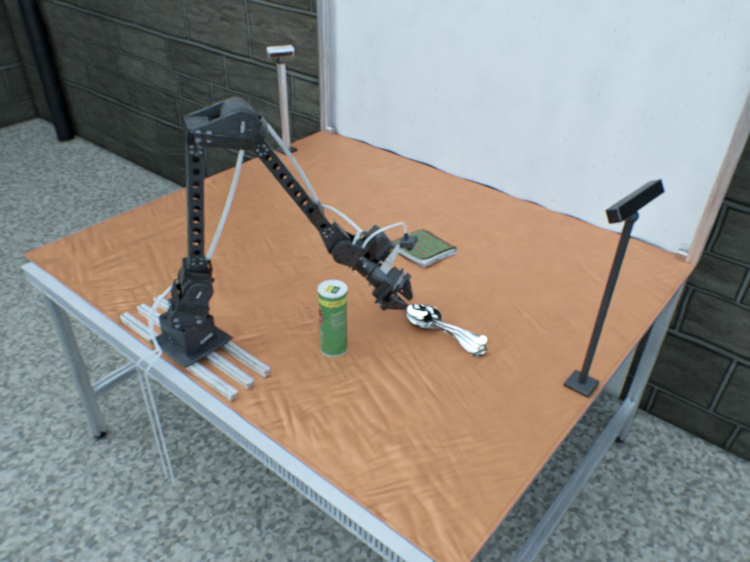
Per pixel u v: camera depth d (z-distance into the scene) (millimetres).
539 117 1984
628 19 1699
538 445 1293
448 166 2303
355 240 1519
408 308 1603
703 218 1765
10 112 4547
